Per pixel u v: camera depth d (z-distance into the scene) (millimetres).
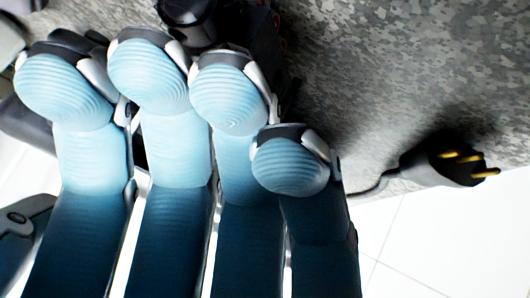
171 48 78
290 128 68
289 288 561
